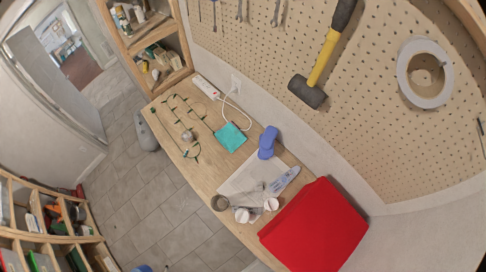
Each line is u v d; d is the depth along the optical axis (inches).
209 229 54.52
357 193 21.43
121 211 54.80
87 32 65.02
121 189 59.54
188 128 34.14
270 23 13.07
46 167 34.03
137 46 25.62
